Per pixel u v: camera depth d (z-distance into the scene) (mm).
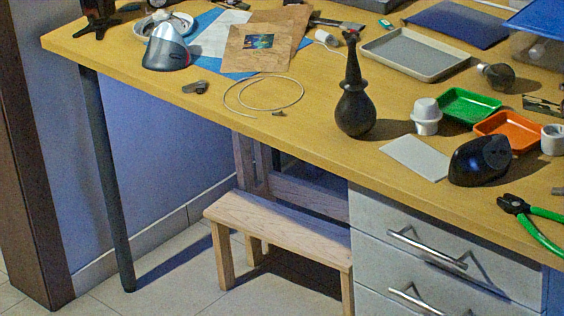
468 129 2116
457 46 2395
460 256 1953
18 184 2730
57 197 2829
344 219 2862
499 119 2122
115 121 2889
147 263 3085
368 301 2233
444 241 2000
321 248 2671
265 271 3018
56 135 2762
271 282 2977
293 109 2226
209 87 2327
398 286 2147
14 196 2777
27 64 2628
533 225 1854
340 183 3337
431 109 2078
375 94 2251
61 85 2723
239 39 2484
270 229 2749
